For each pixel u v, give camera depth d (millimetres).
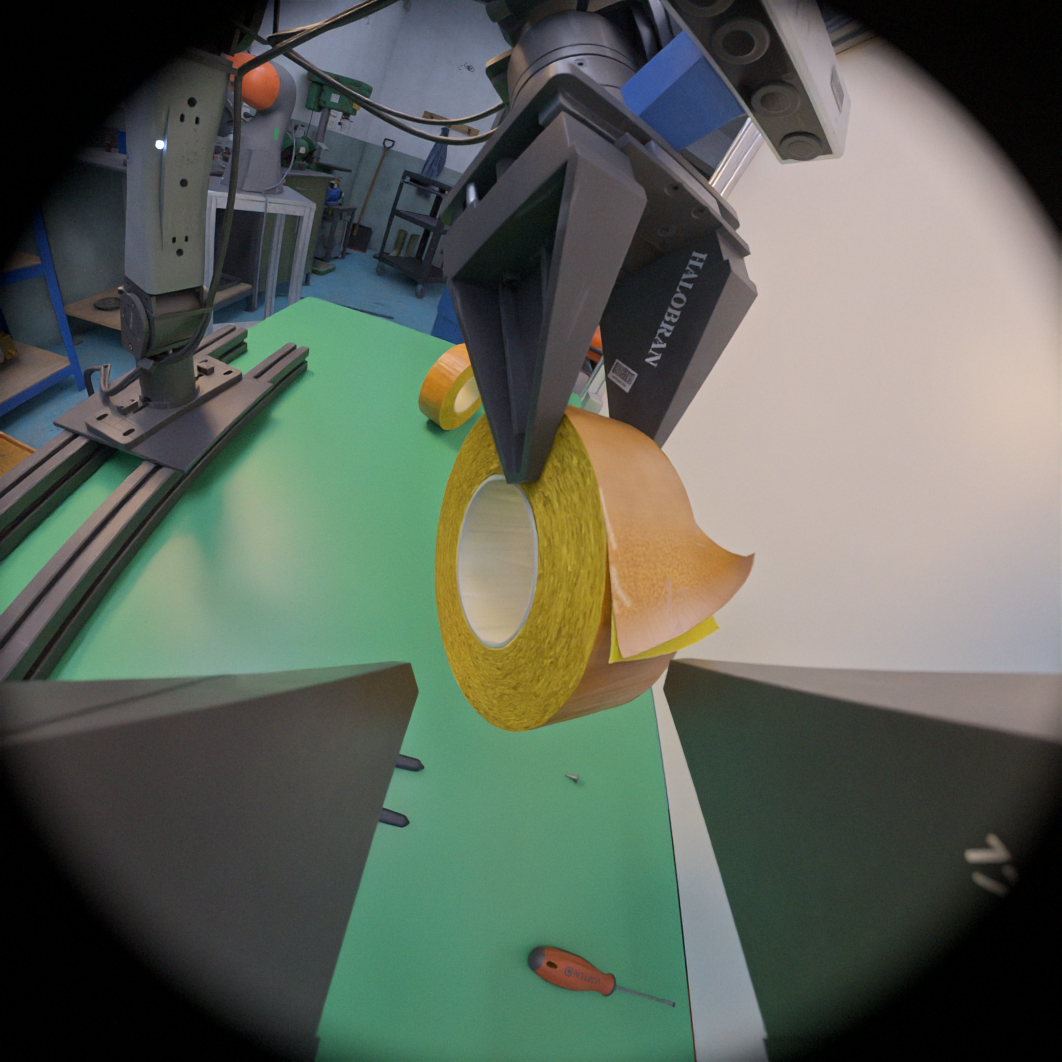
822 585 275
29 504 202
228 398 377
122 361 1231
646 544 105
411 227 3705
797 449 337
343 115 1921
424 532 447
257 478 383
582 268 85
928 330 215
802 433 335
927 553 197
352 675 61
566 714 115
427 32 2220
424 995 159
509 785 297
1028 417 144
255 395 400
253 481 378
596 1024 173
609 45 90
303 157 1766
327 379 557
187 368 311
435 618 380
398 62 2402
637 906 253
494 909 219
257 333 558
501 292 119
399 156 3111
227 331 467
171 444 301
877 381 260
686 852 288
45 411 896
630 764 356
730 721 56
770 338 405
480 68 2511
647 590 99
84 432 252
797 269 375
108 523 234
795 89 64
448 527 193
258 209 927
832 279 320
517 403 119
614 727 380
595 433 118
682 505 123
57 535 223
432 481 510
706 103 81
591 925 231
